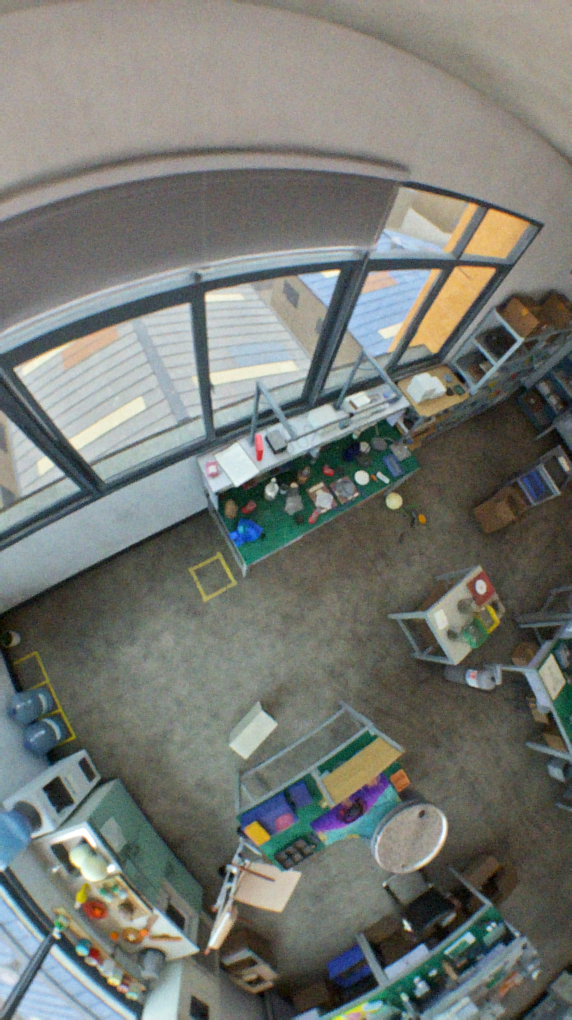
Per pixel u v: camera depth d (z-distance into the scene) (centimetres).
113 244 64.0
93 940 74.6
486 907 139.2
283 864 148.0
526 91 28.8
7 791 124.3
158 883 135.1
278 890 157.6
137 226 63.3
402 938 159.8
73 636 239.4
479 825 234.0
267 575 297.1
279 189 72.9
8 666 206.4
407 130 67.6
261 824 147.8
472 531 362.4
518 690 285.2
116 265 70.0
